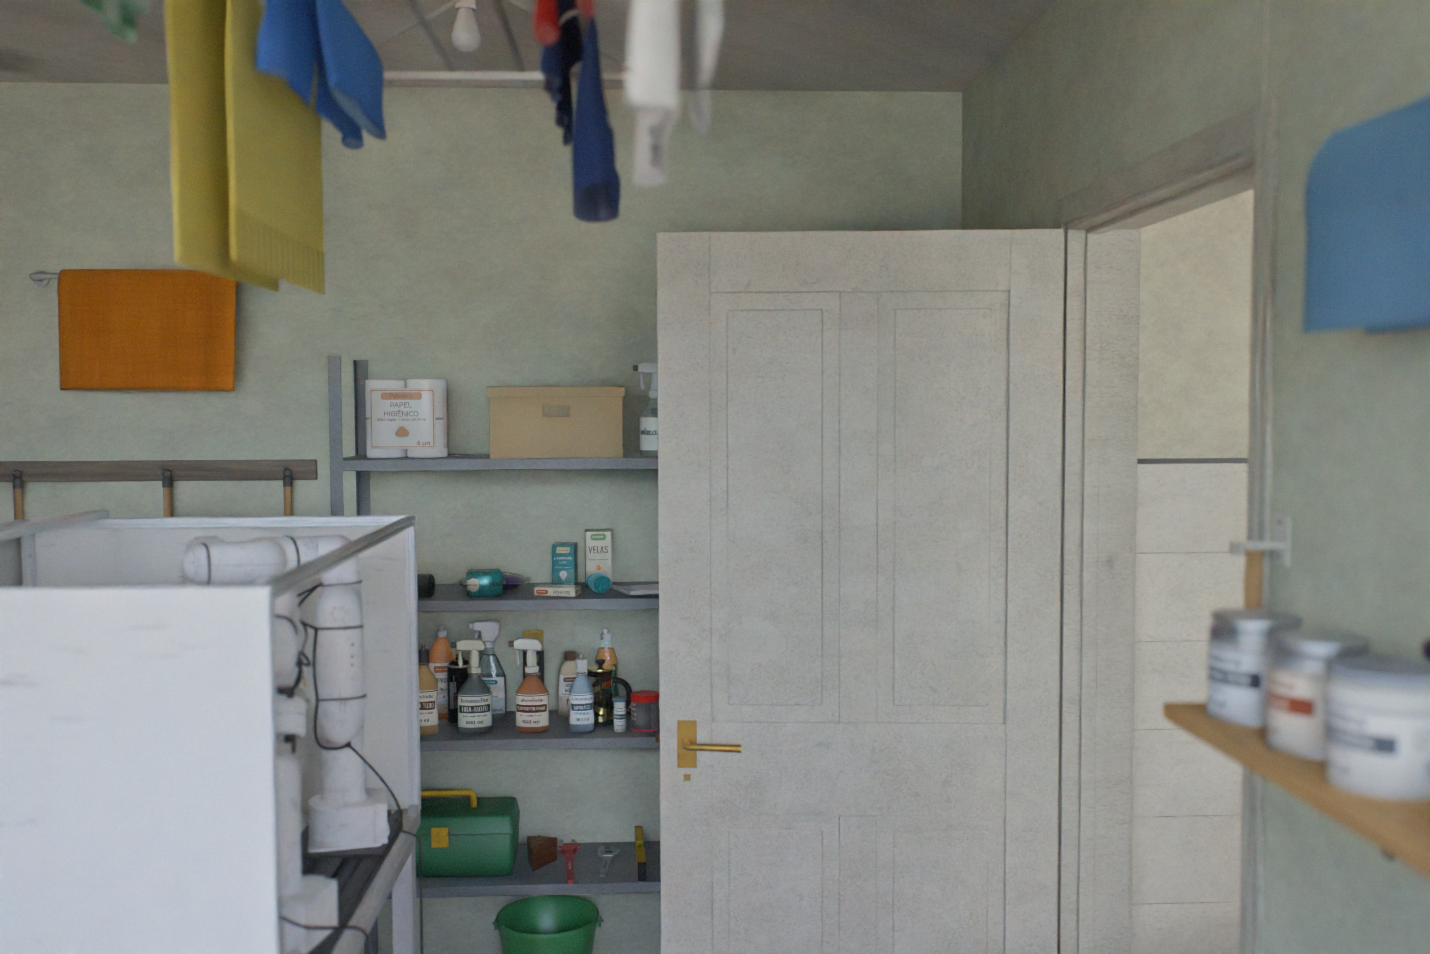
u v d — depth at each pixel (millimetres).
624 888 3405
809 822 2814
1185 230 2907
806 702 2794
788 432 2763
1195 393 2928
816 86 3587
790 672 2791
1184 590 2953
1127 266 2773
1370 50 1618
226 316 3490
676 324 2753
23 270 3550
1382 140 1408
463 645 3422
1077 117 2697
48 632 1675
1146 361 2918
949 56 3282
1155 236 2904
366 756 2780
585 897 3731
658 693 3458
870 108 3649
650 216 3633
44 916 1696
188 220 1670
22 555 2694
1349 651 1393
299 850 2004
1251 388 1912
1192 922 2997
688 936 2826
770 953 2827
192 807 1696
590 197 2087
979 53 3256
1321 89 1734
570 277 3630
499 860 3447
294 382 3606
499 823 3442
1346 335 1675
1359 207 1444
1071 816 2834
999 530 2765
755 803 2805
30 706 1681
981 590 2768
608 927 3739
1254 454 1837
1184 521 2944
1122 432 2792
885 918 2820
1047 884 2794
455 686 3521
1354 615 1661
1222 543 2951
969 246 2723
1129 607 2814
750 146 3637
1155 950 2996
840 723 2789
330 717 2315
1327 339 1721
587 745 3378
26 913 1696
